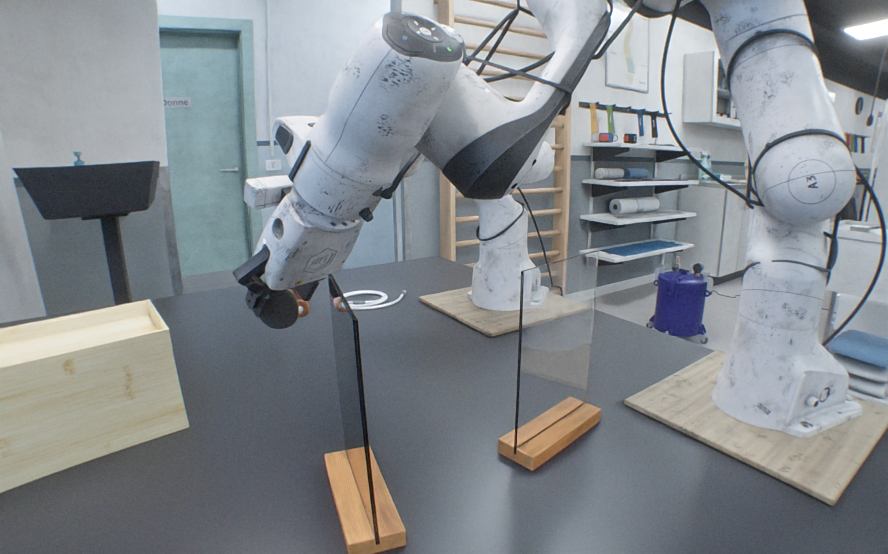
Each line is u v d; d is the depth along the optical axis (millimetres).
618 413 646
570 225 3328
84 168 1140
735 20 504
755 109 513
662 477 502
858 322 2145
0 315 1346
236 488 484
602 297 3615
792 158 451
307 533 426
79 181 1146
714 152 4242
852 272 1688
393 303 1137
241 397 688
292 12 3257
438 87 350
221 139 3298
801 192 448
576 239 3391
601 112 3279
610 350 861
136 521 422
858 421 564
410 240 2662
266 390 713
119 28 1681
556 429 579
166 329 559
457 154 422
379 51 327
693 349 850
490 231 1044
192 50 3036
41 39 1561
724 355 796
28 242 1657
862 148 6832
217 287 3508
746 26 496
